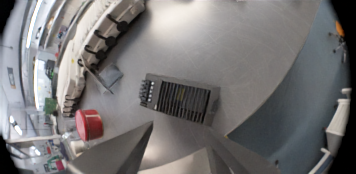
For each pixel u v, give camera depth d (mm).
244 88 151
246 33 156
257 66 145
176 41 206
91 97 303
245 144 761
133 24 263
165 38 216
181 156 173
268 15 133
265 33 139
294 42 105
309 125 390
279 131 617
